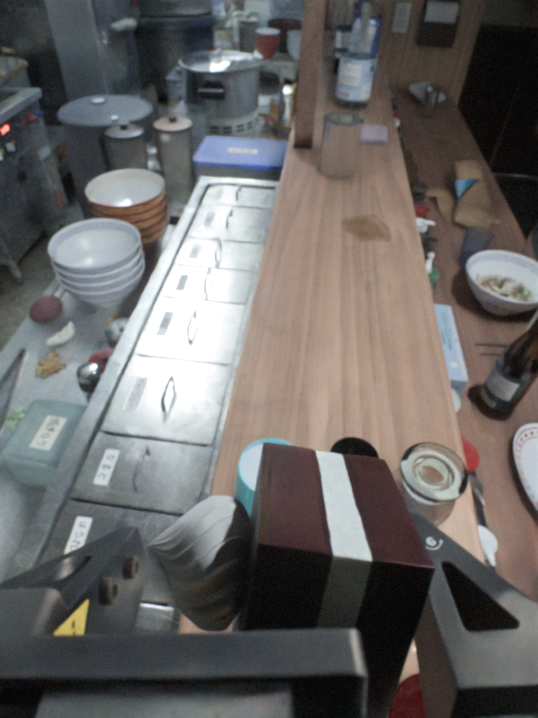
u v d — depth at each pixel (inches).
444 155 69.17
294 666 2.78
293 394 24.51
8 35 105.32
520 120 128.52
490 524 29.06
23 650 3.02
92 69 106.77
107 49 126.85
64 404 31.78
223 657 2.87
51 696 2.85
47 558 21.86
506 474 31.57
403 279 31.78
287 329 28.03
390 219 37.45
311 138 46.05
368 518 4.63
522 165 137.14
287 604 4.20
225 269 38.58
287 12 93.13
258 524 4.33
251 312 29.10
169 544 5.01
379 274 32.13
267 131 76.42
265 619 4.23
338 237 35.37
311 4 38.13
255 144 55.87
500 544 28.16
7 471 31.96
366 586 4.12
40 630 3.17
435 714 4.10
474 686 3.41
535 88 122.35
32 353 39.94
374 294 30.56
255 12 317.49
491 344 40.34
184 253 39.92
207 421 27.65
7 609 3.29
